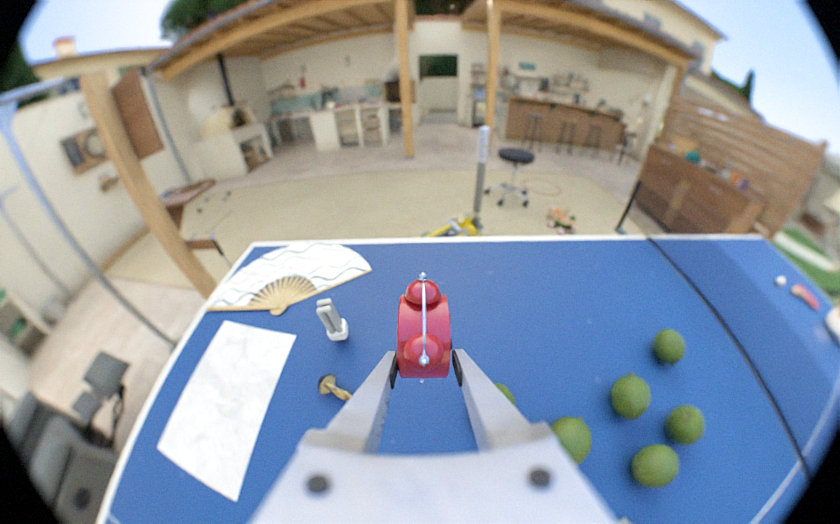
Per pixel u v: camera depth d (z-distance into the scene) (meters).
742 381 0.170
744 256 0.438
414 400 0.292
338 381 0.314
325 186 2.904
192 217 2.579
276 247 0.600
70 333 0.768
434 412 0.277
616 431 0.209
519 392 0.288
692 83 2.633
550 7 2.187
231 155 3.587
